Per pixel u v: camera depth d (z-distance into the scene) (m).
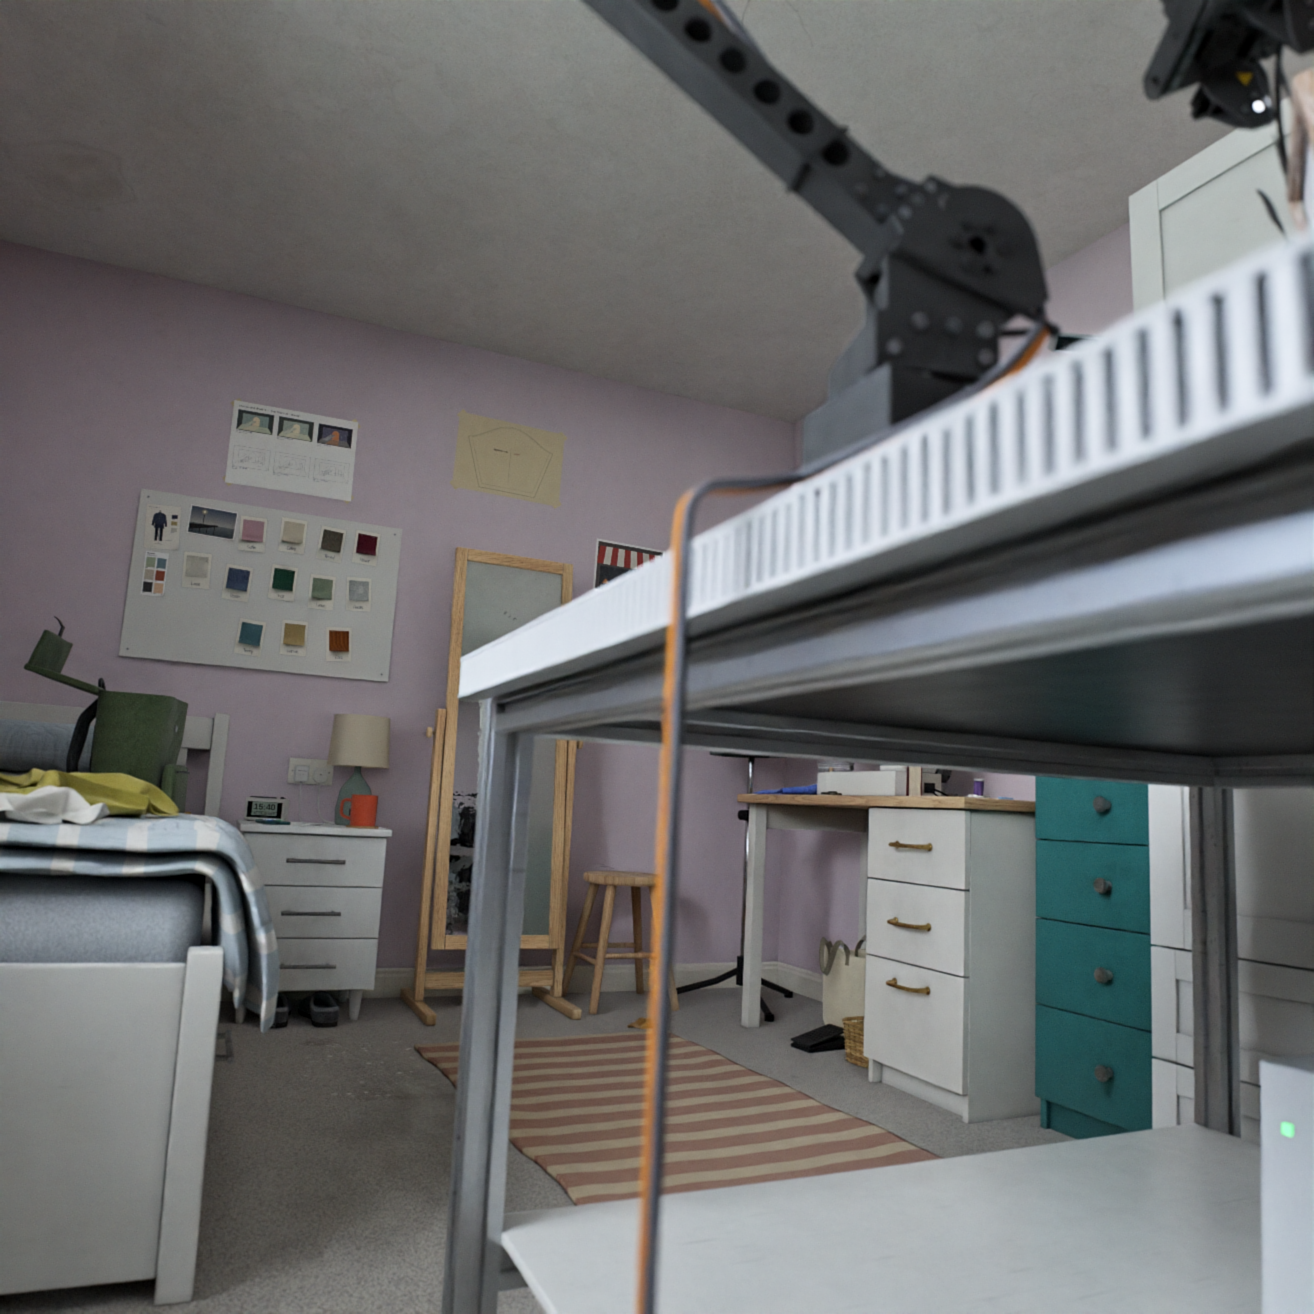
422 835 3.469
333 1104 2.152
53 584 3.079
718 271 3.148
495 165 2.667
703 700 0.687
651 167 2.645
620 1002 3.476
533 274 3.221
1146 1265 1.002
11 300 3.119
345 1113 2.096
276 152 2.646
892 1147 2.024
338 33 2.211
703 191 2.738
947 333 0.533
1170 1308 0.910
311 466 3.457
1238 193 1.797
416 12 2.142
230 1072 2.344
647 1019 3.115
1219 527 0.316
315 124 2.526
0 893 1.288
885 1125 2.206
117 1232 1.259
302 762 3.323
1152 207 1.967
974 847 2.340
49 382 3.139
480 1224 1.021
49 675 2.292
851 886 3.610
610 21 0.588
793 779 4.047
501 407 3.784
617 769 3.807
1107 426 0.301
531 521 3.780
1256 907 1.628
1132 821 2.084
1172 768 1.531
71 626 3.087
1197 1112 1.511
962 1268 0.984
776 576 0.473
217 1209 1.570
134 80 2.381
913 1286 0.941
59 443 3.132
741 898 3.964
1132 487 0.311
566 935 3.644
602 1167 1.846
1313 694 0.832
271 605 3.338
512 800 1.088
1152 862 1.812
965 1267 0.986
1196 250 1.871
